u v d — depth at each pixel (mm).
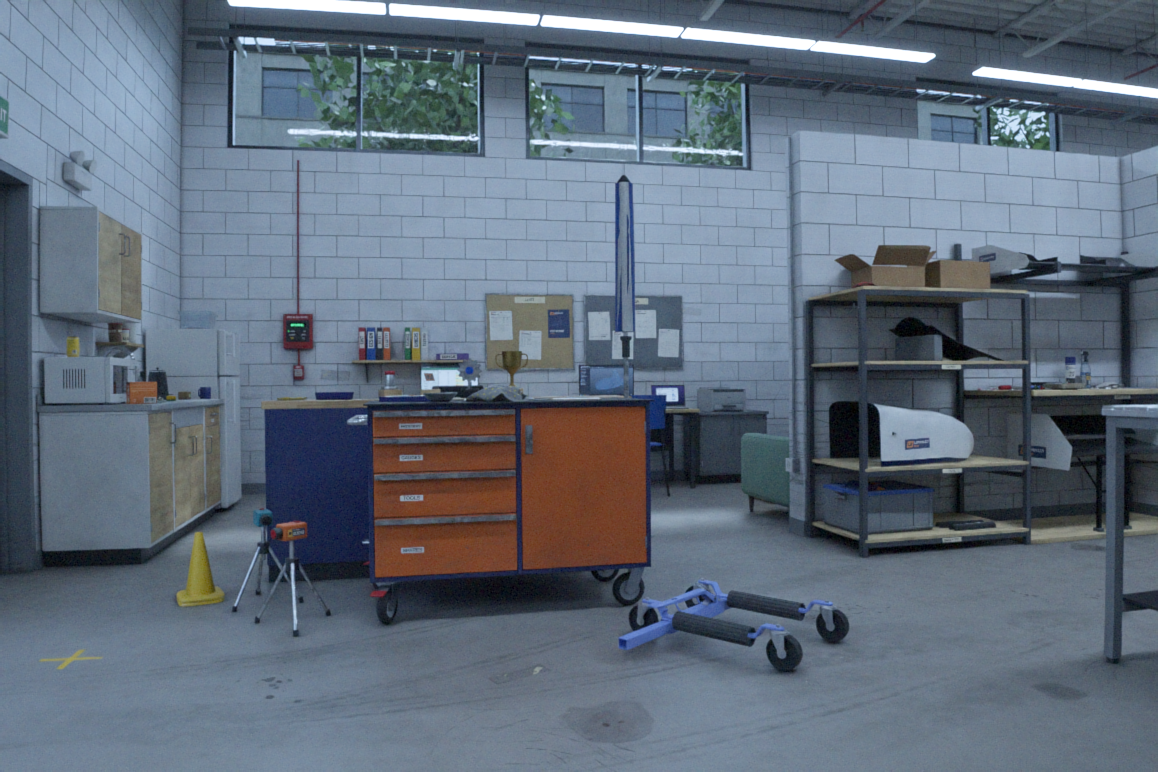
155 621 3311
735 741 2173
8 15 3904
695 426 7797
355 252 7481
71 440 4321
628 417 3472
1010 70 7345
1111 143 9296
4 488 4137
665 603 2994
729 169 8319
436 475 3278
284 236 7347
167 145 6741
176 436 4977
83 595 3712
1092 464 5231
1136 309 5496
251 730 2255
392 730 2265
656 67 7525
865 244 5152
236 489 6542
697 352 8184
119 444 4374
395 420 3267
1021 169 5410
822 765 2019
